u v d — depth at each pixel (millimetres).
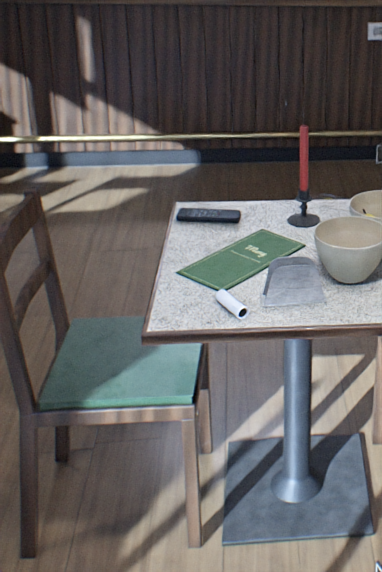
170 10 4456
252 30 4554
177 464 2632
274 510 2456
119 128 4630
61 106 4543
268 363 3114
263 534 2376
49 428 2766
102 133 4625
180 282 2143
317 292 2073
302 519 2429
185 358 2331
